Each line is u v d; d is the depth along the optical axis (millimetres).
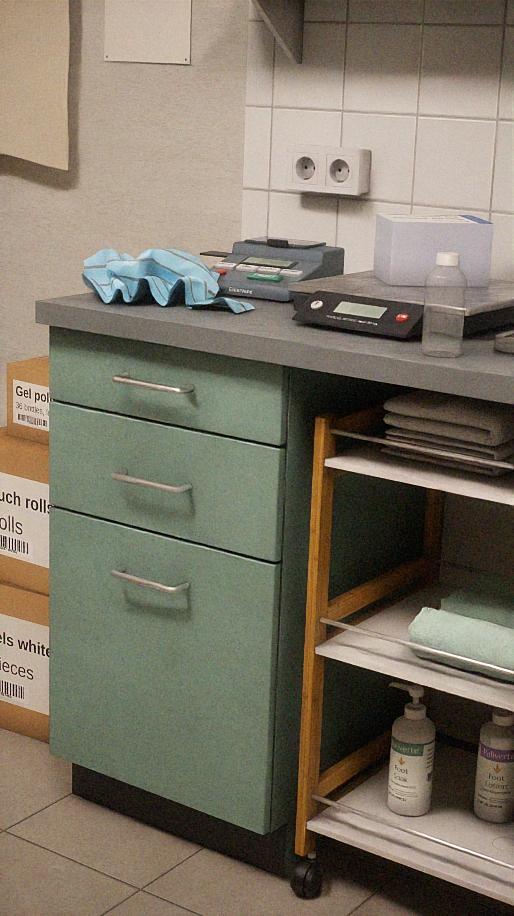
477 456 2062
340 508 2355
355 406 2336
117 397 2341
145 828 2558
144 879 2399
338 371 2060
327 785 2384
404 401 2198
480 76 2456
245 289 2456
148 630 2400
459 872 2216
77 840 2510
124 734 2476
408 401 2198
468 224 2301
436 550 2557
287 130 2690
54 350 2399
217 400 2228
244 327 2193
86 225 3019
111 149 2944
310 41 2627
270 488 2203
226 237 2825
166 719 2415
